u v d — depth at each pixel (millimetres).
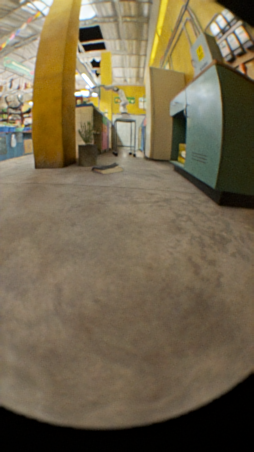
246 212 517
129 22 2141
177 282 254
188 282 247
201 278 248
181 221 489
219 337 103
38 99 1216
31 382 57
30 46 3115
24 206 613
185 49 1025
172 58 1640
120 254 352
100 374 94
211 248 335
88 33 2977
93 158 1516
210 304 179
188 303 199
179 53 1271
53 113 1264
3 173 1442
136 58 4661
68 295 239
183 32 773
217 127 483
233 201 576
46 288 249
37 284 255
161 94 1674
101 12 1642
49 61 1003
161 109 1778
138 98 4309
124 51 3483
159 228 456
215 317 147
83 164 1524
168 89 1611
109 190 809
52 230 448
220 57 474
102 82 4155
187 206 609
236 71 261
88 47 4105
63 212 566
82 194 752
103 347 142
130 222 497
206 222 470
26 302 208
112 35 3100
